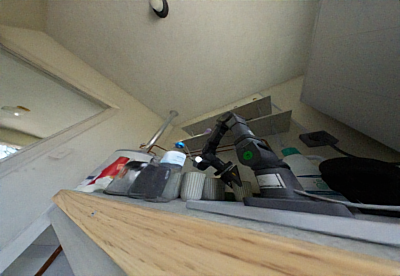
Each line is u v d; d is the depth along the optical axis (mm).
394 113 285
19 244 257
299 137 603
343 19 305
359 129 392
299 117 723
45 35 962
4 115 2231
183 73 1182
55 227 211
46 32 952
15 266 355
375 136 351
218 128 455
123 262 65
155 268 55
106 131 1093
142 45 983
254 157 192
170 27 863
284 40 881
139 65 1142
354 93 357
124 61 1117
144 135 1468
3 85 1523
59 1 785
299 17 767
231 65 1075
